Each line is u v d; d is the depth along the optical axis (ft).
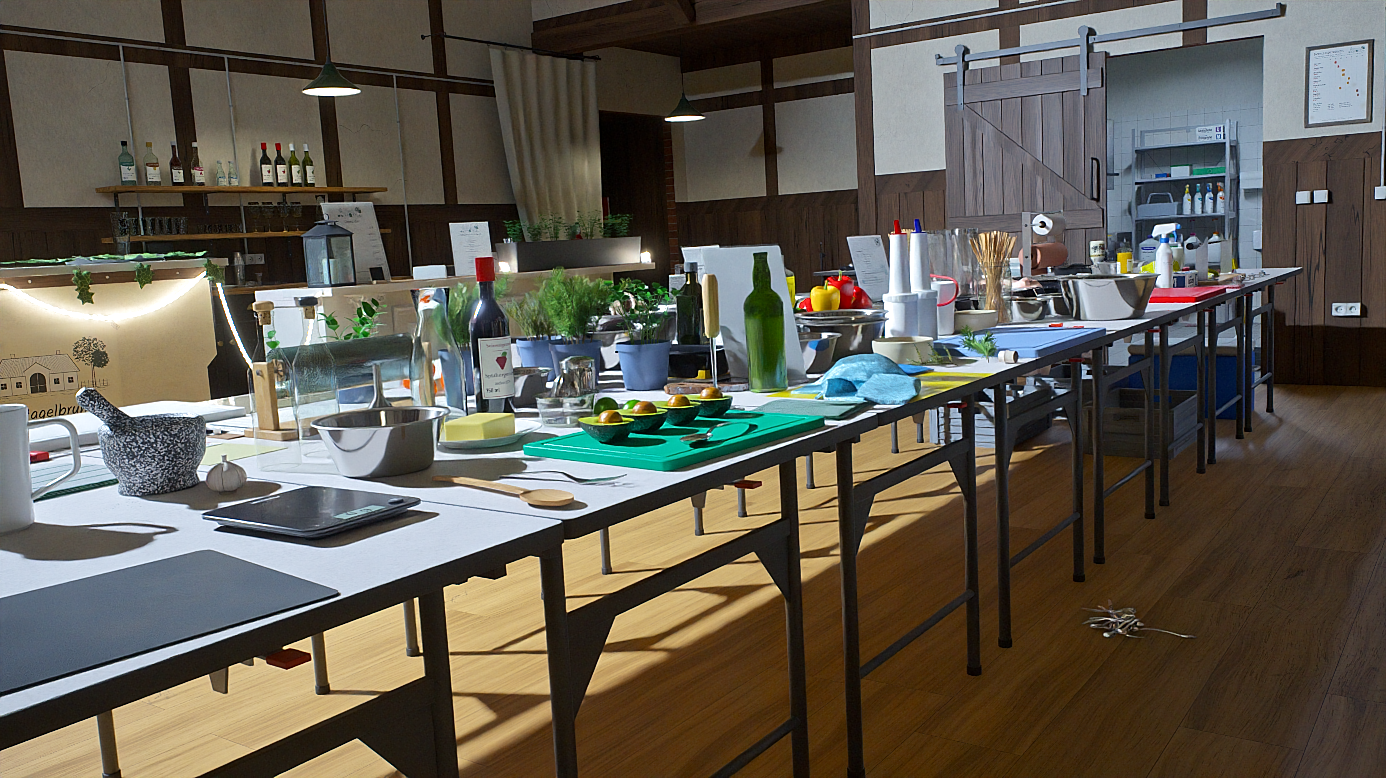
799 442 5.665
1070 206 24.061
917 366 8.060
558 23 31.704
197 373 15.030
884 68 26.230
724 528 13.565
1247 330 17.520
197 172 23.614
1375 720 7.638
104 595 3.603
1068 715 7.957
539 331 8.709
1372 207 21.017
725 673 9.055
